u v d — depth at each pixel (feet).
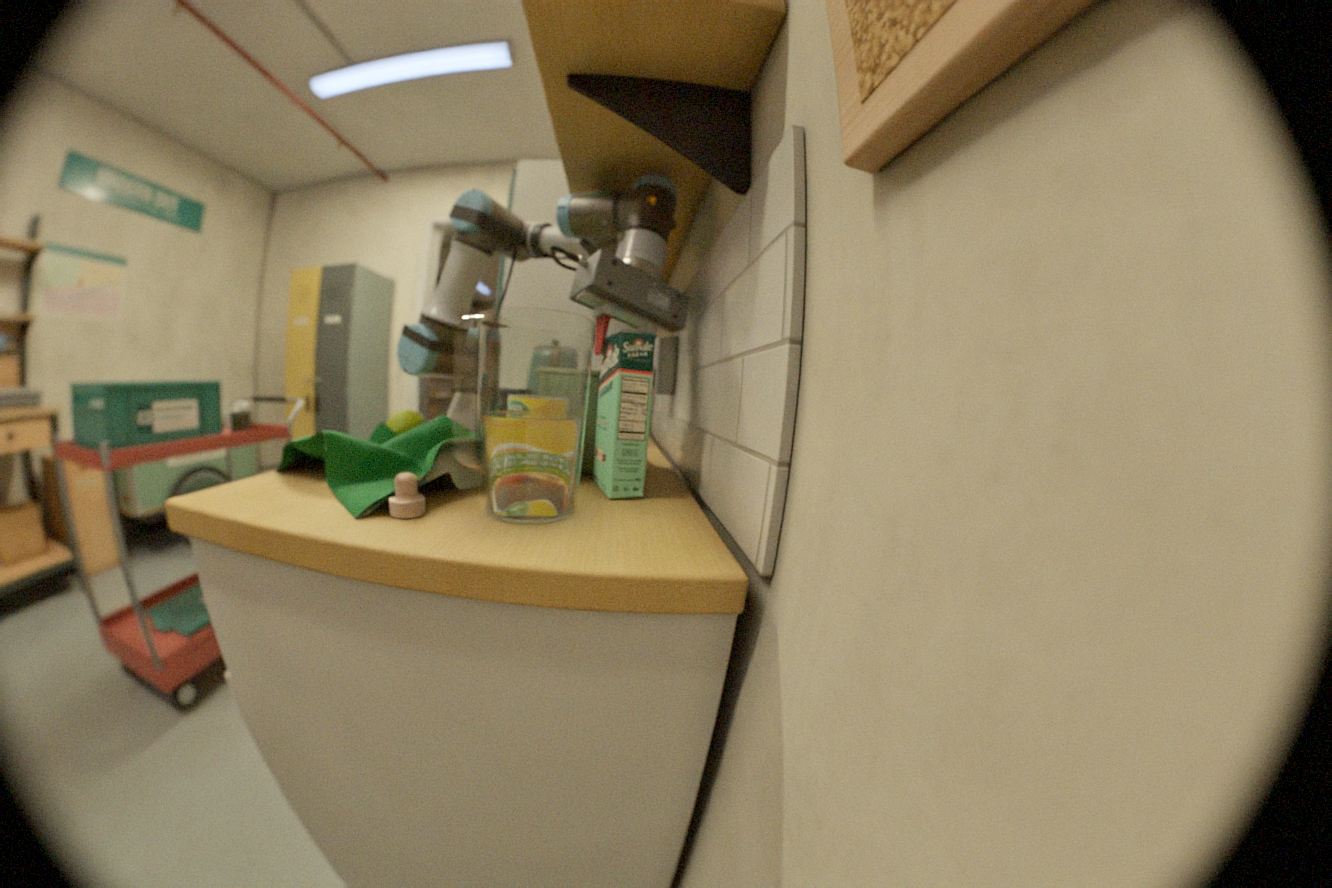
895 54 0.269
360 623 0.763
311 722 0.807
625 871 0.942
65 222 2.121
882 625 0.400
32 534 1.744
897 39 0.258
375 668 0.782
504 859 0.915
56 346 2.507
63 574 2.341
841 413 0.549
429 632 0.771
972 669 0.255
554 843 0.901
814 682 0.528
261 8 2.210
